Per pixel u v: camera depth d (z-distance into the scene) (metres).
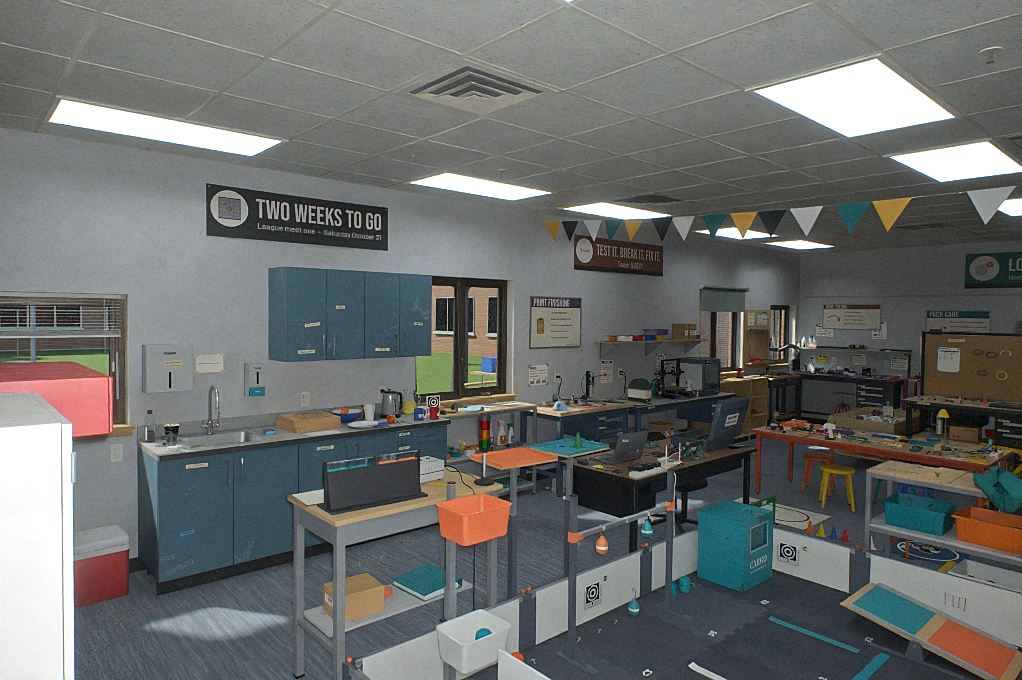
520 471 6.761
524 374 6.806
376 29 2.477
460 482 3.441
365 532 2.908
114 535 4.049
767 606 3.982
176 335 4.548
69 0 2.273
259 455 4.393
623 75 2.922
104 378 1.343
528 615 3.449
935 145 4.038
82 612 3.819
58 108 3.477
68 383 1.302
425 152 4.365
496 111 3.444
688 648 3.467
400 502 3.066
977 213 6.609
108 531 4.121
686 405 7.707
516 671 2.252
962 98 3.173
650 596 4.104
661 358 8.436
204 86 3.129
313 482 4.659
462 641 2.729
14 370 1.463
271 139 4.036
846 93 3.102
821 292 10.793
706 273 9.096
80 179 4.143
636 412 7.086
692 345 8.702
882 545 5.103
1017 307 8.830
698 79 2.960
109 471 4.300
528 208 6.626
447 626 2.684
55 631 0.829
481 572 4.478
